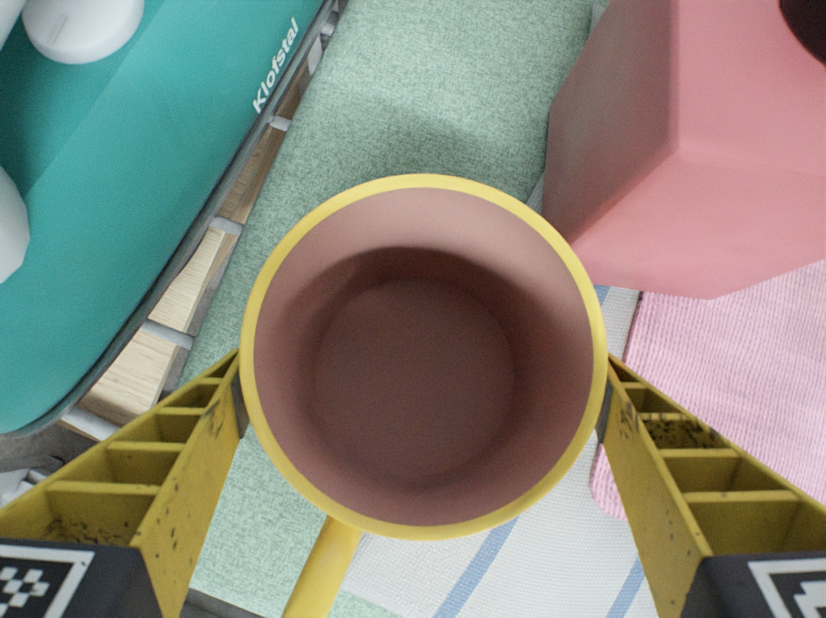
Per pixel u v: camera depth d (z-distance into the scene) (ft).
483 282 0.715
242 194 2.323
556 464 0.479
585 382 0.503
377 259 0.687
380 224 0.577
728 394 0.828
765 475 0.377
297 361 0.660
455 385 0.770
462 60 0.890
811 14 0.399
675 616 0.343
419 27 0.894
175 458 0.406
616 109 0.568
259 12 0.765
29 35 0.641
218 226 0.900
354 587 0.773
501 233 0.555
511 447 0.641
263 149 2.359
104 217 0.693
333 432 0.759
